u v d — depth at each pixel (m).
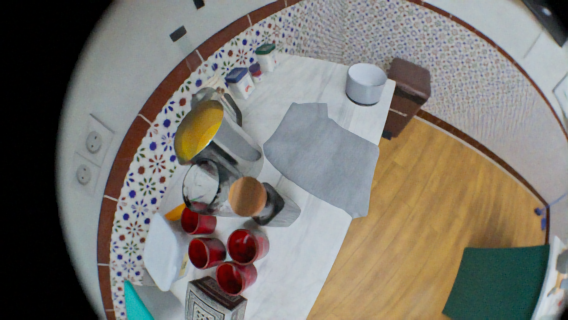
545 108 0.404
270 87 0.395
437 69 0.920
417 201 1.169
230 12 0.245
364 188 0.281
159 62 0.159
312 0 0.486
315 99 0.374
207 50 0.254
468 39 0.568
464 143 1.369
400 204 1.164
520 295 0.240
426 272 0.956
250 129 0.344
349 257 1.029
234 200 0.130
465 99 0.982
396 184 1.222
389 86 0.398
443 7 0.487
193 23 0.178
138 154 0.186
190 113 0.190
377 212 1.145
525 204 1.080
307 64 0.433
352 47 1.096
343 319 0.845
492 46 0.477
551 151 0.538
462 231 1.056
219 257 0.218
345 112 0.359
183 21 0.151
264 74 0.420
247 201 0.130
